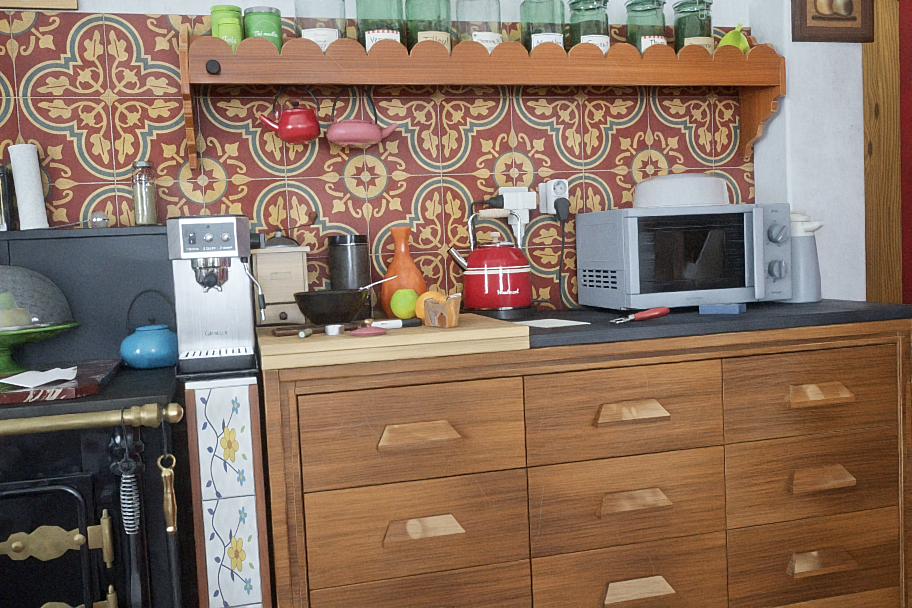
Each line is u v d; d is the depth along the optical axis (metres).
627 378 1.819
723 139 2.469
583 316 2.108
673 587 1.874
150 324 1.915
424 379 1.699
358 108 2.198
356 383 1.665
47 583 1.479
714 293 2.098
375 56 2.007
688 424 1.862
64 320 1.855
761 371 1.902
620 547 1.836
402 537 1.680
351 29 2.182
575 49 2.133
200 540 1.591
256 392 1.603
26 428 1.407
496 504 1.759
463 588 1.750
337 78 1.988
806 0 2.321
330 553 1.676
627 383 1.820
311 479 1.659
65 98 2.021
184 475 1.836
